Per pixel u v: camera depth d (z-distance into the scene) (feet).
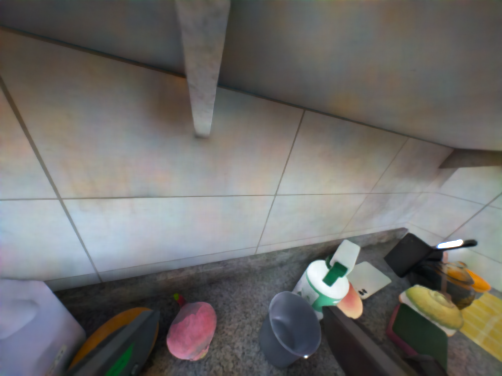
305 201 1.019
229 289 1.010
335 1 0.178
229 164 0.689
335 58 0.286
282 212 1.000
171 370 0.637
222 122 0.585
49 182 0.506
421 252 1.188
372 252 1.610
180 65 0.409
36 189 0.505
